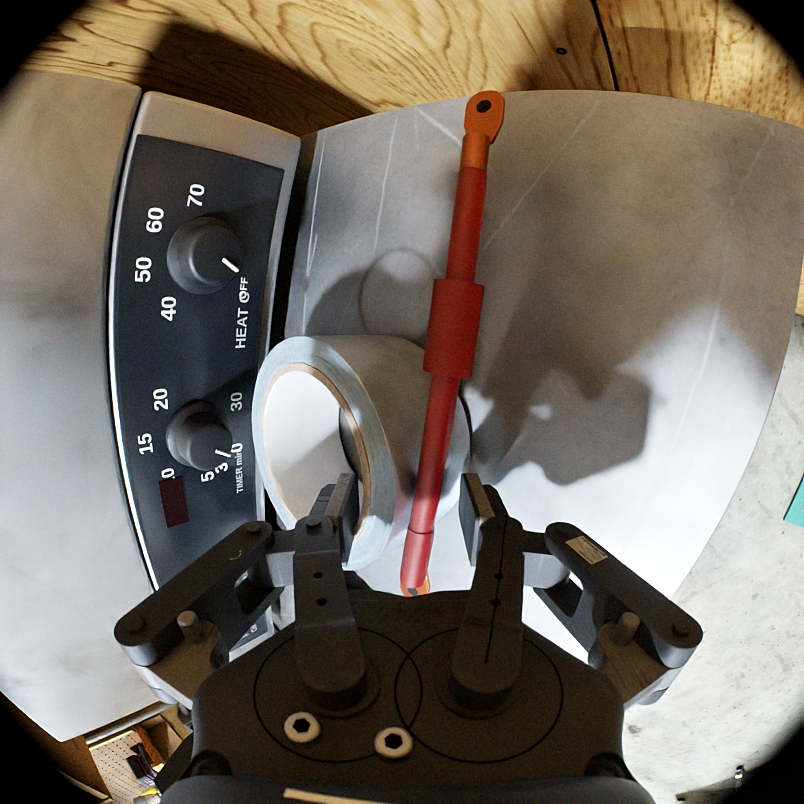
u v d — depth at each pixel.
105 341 0.131
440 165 0.145
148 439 0.162
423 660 0.056
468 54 0.187
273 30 0.164
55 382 0.113
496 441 0.150
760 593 0.559
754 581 0.575
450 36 0.168
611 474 0.121
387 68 0.223
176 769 0.332
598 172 0.105
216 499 0.211
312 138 0.196
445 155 0.142
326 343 0.128
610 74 0.161
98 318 0.124
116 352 0.135
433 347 0.102
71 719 0.116
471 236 0.094
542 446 0.137
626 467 0.117
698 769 0.568
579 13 0.112
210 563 0.079
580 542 0.090
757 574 0.571
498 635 0.054
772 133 0.058
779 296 0.073
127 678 0.165
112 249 0.120
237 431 0.211
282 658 0.054
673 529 0.106
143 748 0.425
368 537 0.126
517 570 0.075
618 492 0.120
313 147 0.196
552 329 0.129
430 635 0.063
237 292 0.182
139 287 0.135
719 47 0.084
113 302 0.127
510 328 0.139
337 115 0.327
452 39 0.171
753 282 0.079
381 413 0.115
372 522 0.124
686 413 0.101
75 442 0.127
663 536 0.109
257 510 0.247
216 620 0.070
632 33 0.111
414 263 0.162
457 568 0.172
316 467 0.192
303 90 0.268
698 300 0.093
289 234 0.219
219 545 0.087
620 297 0.111
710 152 0.077
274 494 0.174
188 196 0.137
